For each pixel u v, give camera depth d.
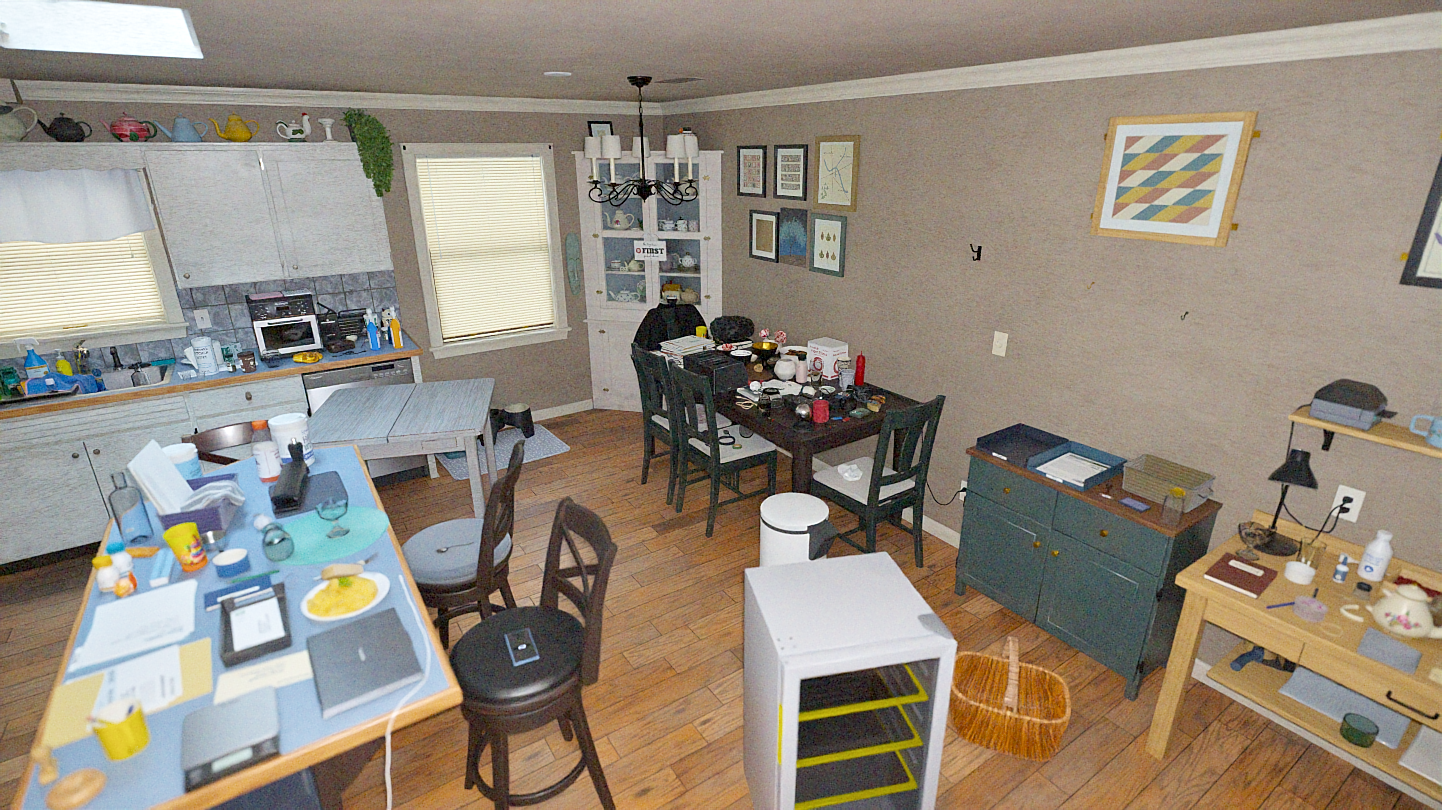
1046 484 2.847
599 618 2.047
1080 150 2.860
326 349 4.349
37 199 3.598
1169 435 2.785
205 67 3.014
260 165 3.922
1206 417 2.660
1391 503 2.252
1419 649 1.937
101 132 3.745
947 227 3.479
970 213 3.353
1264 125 2.336
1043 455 2.987
